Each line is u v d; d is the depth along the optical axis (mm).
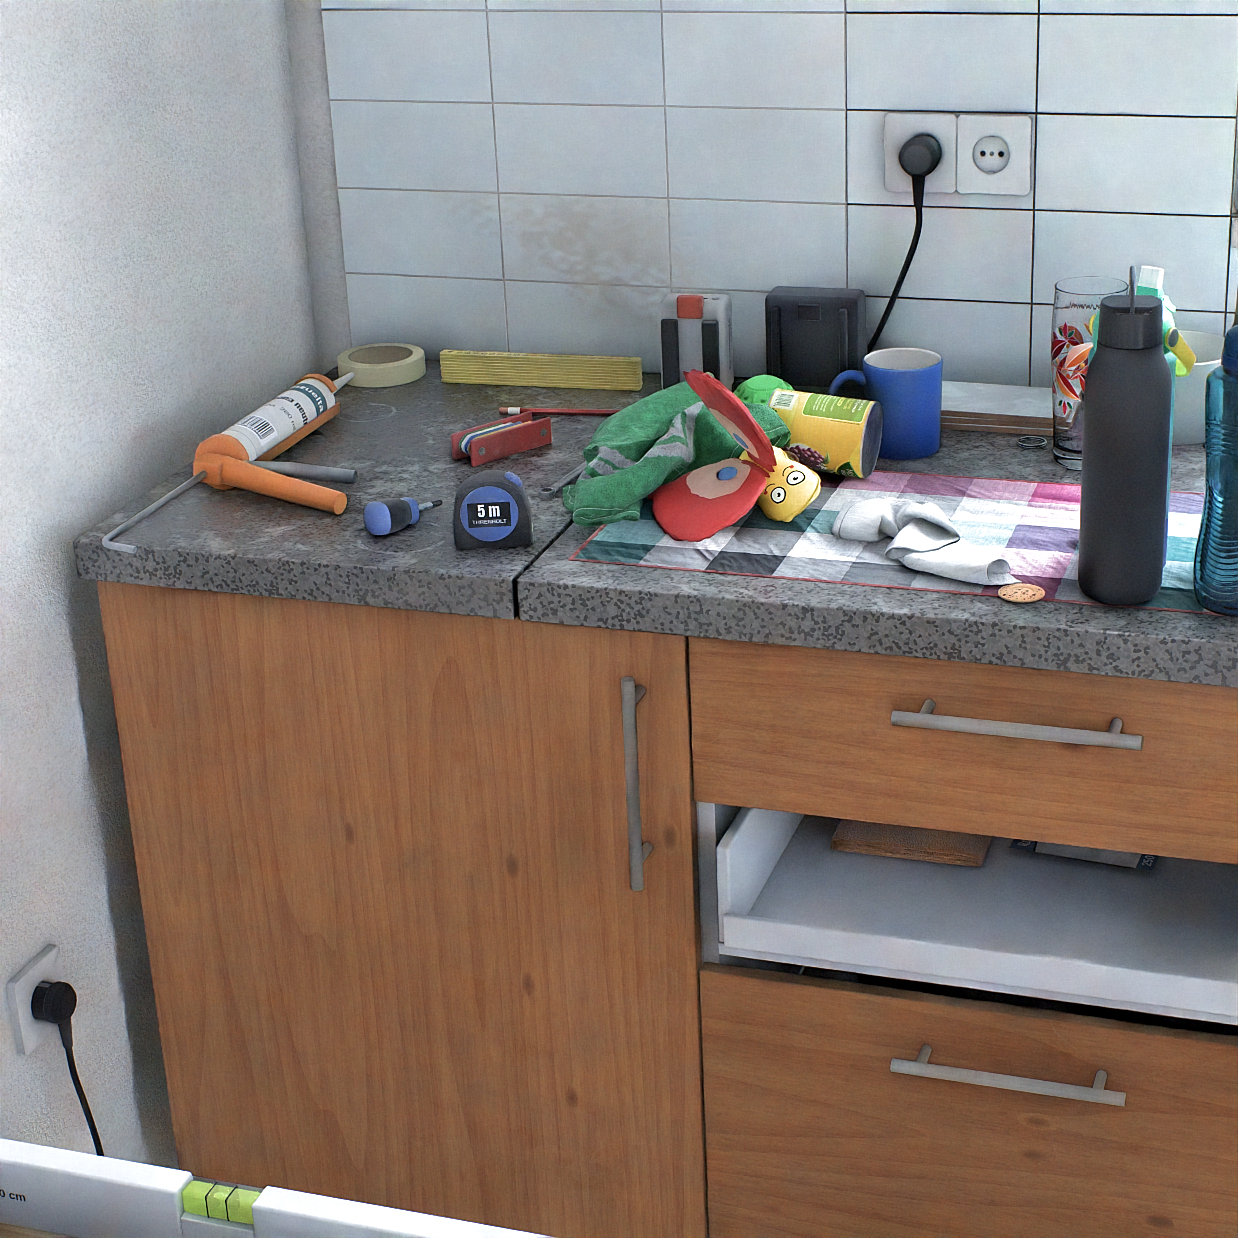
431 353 2731
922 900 2218
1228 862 1989
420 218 2669
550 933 2247
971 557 2036
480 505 2139
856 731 2057
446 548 2165
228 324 2578
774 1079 2228
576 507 2194
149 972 2539
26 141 2180
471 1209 2413
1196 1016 2029
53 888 2339
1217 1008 2013
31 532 2246
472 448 2368
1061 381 2261
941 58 2408
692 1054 2247
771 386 2353
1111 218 2414
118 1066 2493
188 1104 2487
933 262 2493
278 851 2317
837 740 2067
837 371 2472
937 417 2332
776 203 2525
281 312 2695
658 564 2102
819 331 2461
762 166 2514
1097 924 2163
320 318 2772
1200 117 2348
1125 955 2111
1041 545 2104
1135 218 2406
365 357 2716
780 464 2177
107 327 2343
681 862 2167
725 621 2033
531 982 2277
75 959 2391
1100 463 1921
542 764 2176
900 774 2059
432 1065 2357
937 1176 2210
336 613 2187
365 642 2189
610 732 2139
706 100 2507
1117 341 1885
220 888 2359
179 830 2348
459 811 2227
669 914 2194
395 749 2224
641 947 2218
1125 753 1982
